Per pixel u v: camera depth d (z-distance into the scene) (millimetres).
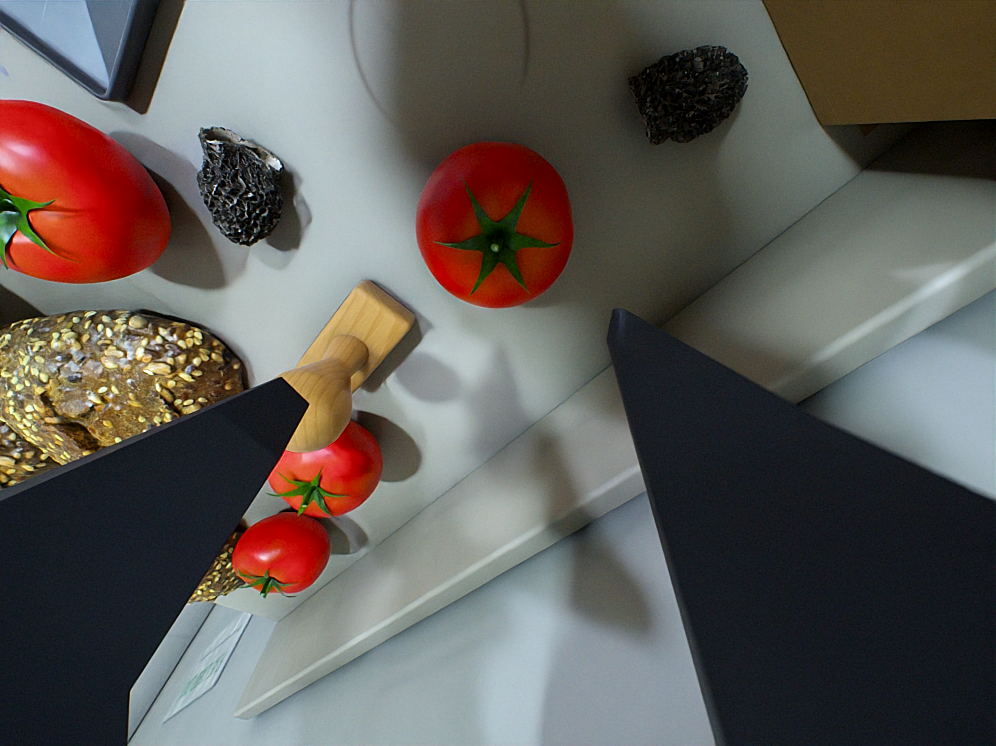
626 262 168
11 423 166
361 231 158
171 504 66
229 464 74
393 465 239
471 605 194
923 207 119
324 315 179
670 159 145
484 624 179
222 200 131
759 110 137
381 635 219
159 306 175
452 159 113
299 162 143
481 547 186
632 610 131
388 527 276
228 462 74
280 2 118
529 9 120
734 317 151
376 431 222
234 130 137
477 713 153
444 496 250
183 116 134
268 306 176
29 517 52
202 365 174
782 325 132
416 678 192
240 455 76
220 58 126
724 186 151
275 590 239
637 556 141
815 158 146
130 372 162
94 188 115
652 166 146
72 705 54
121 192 121
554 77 130
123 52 118
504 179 110
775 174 149
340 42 124
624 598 135
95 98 131
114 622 59
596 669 128
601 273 170
